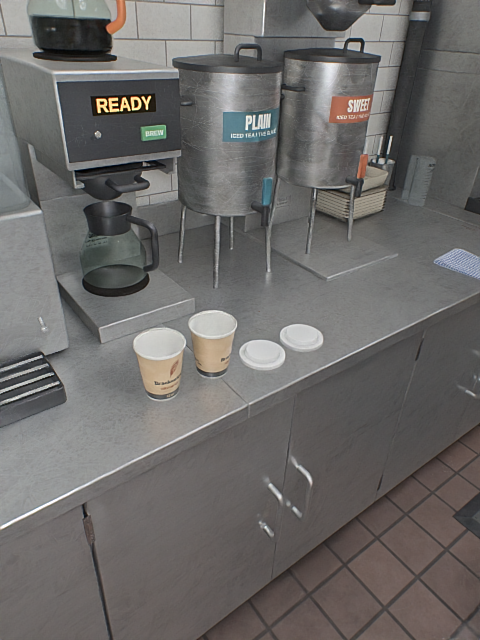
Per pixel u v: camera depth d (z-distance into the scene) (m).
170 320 1.074
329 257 1.367
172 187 1.450
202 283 1.229
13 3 1.024
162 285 1.129
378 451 1.416
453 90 1.715
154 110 0.868
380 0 1.050
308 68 1.151
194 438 0.800
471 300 1.244
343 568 1.534
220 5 1.290
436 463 1.914
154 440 0.772
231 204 1.100
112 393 0.862
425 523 1.684
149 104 0.858
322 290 1.223
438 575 1.530
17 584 0.745
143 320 1.026
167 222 1.472
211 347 0.853
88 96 0.791
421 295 1.221
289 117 1.241
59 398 0.823
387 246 1.480
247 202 1.109
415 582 1.508
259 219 1.512
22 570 0.738
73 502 0.695
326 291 1.219
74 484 0.695
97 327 0.972
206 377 0.905
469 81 1.664
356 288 1.239
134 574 0.929
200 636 1.353
